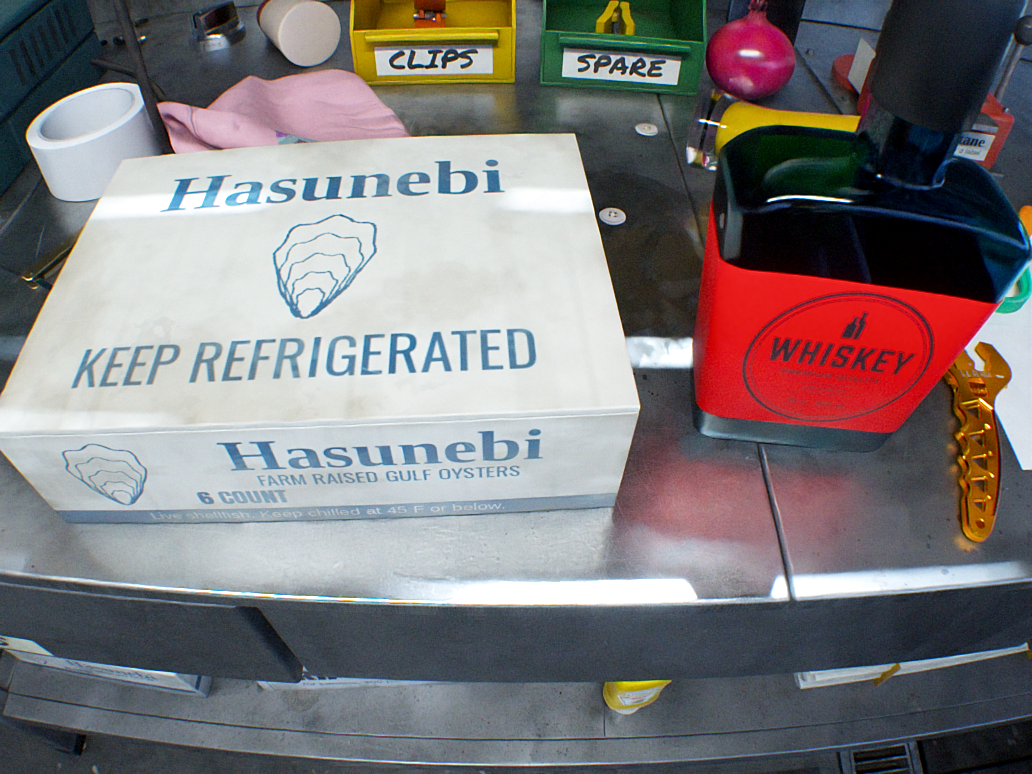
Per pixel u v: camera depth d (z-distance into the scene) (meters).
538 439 0.278
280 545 0.307
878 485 0.335
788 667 0.420
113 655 0.397
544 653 0.380
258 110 0.506
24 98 0.488
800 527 0.319
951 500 0.329
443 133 0.532
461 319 0.293
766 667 0.417
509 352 0.282
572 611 0.298
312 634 0.360
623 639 0.363
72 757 0.972
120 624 0.347
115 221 0.336
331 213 0.339
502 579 0.301
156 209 0.342
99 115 0.509
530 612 0.298
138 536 0.306
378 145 0.380
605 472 0.301
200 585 0.293
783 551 0.313
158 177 0.361
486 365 0.277
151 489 0.288
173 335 0.284
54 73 0.526
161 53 0.646
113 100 0.502
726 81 0.559
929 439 0.354
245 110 0.492
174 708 0.830
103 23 0.717
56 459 0.266
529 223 0.336
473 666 0.399
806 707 0.855
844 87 0.614
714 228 0.282
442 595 0.295
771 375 0.307
